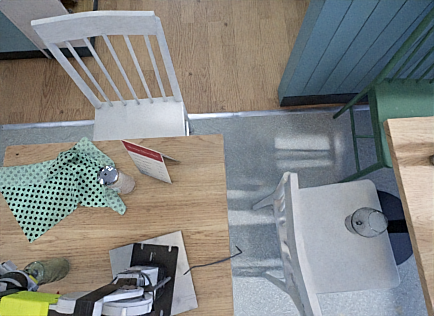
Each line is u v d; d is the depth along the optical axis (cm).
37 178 77.2
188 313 68.0
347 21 100.5
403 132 80.8
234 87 168.7
